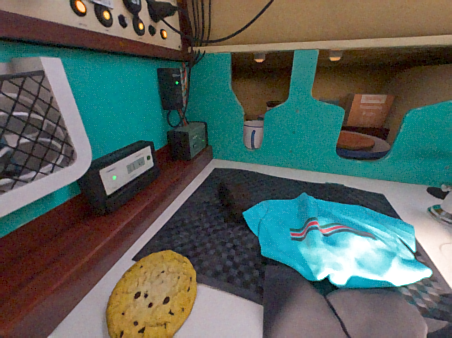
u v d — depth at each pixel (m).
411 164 0.416
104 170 0.259
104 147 0.288
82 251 0.216
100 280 0.230
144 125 0.365
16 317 0.157
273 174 0.476
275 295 0.195
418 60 0.586
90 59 0.252
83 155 0.215
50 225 0.232
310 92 0.416
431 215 0.332
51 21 0.192
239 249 0.266
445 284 0.222
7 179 0.163
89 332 0.184
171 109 0.404
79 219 0.264
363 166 0.447
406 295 0.211
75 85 0.238
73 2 0.213
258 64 0.691
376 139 0.568
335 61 0.609
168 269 0.226
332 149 0.452
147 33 0.329
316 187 0.413
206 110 0.507
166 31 0.377
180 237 0.287
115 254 0.247
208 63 0.454
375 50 0.438
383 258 0.237
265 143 0.496
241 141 0.514
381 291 0.198
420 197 0.386
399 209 0.351
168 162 0.436
